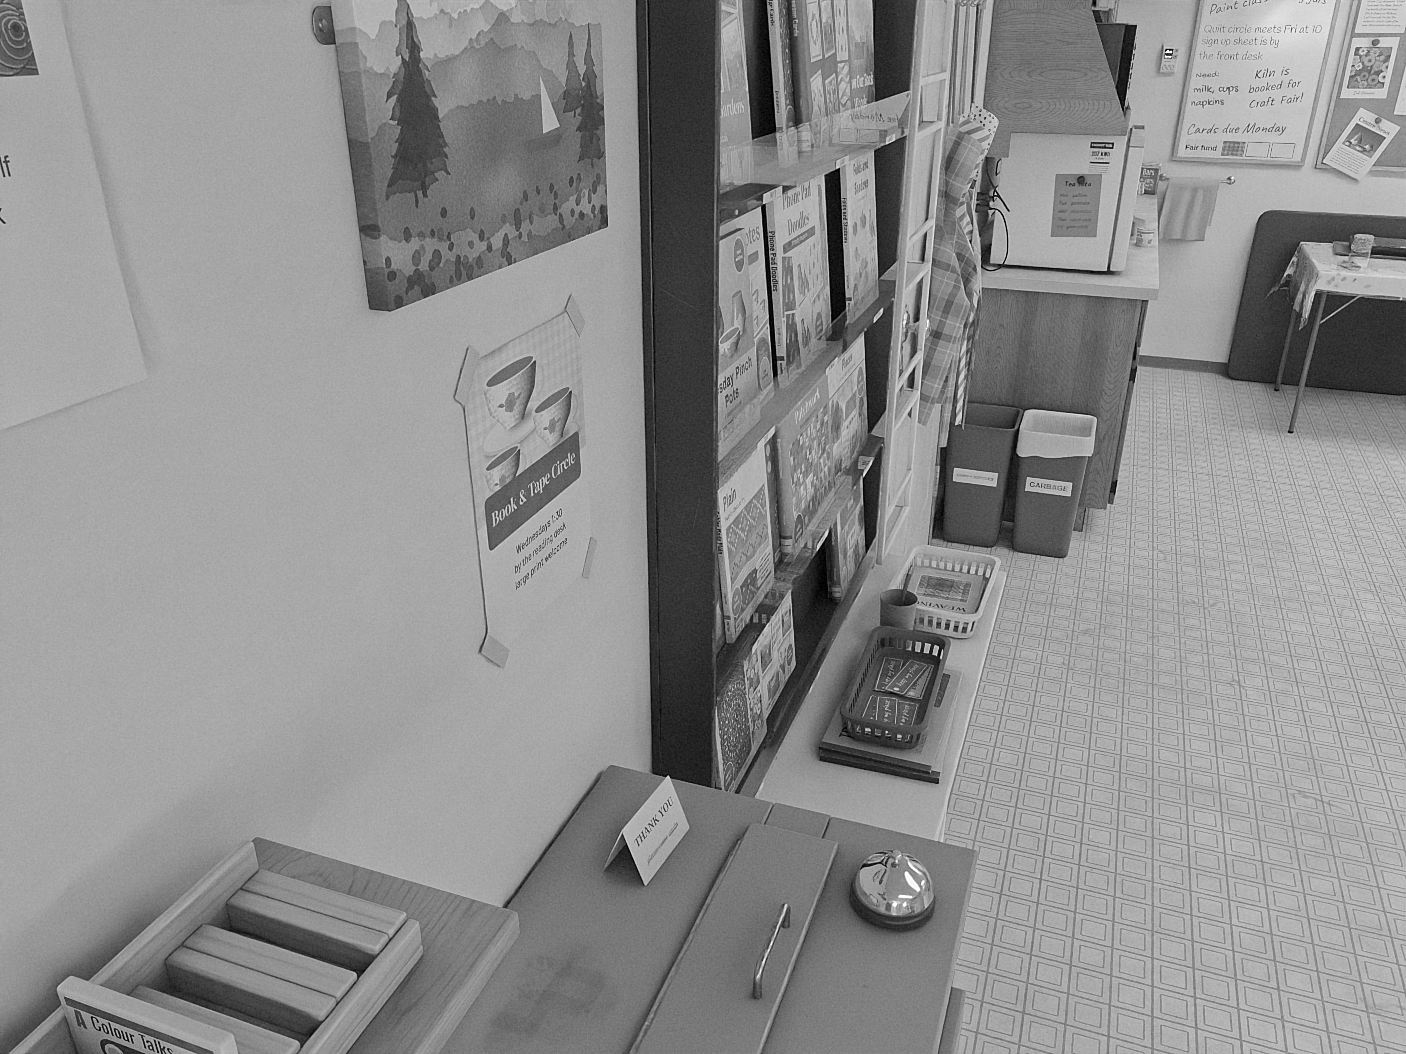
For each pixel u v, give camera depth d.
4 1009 0.575
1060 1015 2.122
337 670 0.800
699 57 1.093
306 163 0.692
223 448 0.662
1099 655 3.313
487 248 0.869
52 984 0.601
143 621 0.623
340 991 0.585
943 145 2.964
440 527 0.902
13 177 0.508
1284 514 4.247
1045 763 2.835
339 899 0.644
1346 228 5.374
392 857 0.908
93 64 0.542
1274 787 2.748
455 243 0.826
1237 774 2.795
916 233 2.252
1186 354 5.931
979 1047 2.056
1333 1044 2.062
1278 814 2.655
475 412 0.924
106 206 0.561
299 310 0.706
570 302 1.056
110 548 0.594
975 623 2.234
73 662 0.583
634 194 1.162
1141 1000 2.154
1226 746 2.901
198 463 0.645
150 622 0.628
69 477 0.564
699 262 1.178
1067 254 3.864
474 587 0.969
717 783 1.624
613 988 1.013
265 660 0.725
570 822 1.220
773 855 1.157
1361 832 2.597
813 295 1.712
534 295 0.992
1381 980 2.199
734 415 1.382
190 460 0.639
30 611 0.554
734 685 1.655
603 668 1.276
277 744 0.749
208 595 0.668
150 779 0.646
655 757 1.478
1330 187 5.398
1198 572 3.806
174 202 0.600
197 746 0.678
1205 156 5.517
